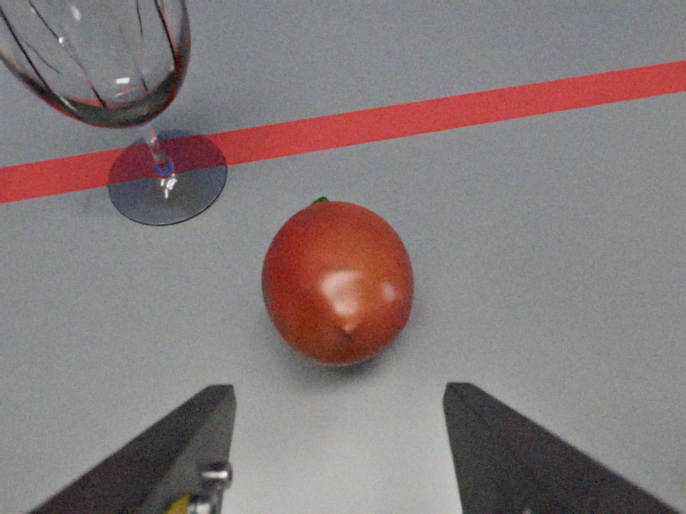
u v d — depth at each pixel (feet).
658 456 0.633
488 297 0.733
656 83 0.943
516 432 0.324
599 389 0.672
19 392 0.660
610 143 0.873
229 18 1.014
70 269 0.746
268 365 0.682
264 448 0.632
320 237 0.530
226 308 0.720
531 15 1.031
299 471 0.620
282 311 0.530
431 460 0.628
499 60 0.967
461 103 0.912
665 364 0.689
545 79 0.944
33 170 0.830
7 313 0.712
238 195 0.812
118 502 0.233
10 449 0.627
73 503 0.233
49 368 0.676
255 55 0.965
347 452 0.631
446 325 0.712
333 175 0.833
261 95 0.916
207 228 0.782
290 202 0.807
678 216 0.804
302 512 0.599
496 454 0.319
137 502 0.233
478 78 0.943
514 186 0.827
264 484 0.613
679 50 0.988
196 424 0.340
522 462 0.277
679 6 1.052
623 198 0.819
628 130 0.888
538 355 0.693
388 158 0.851
